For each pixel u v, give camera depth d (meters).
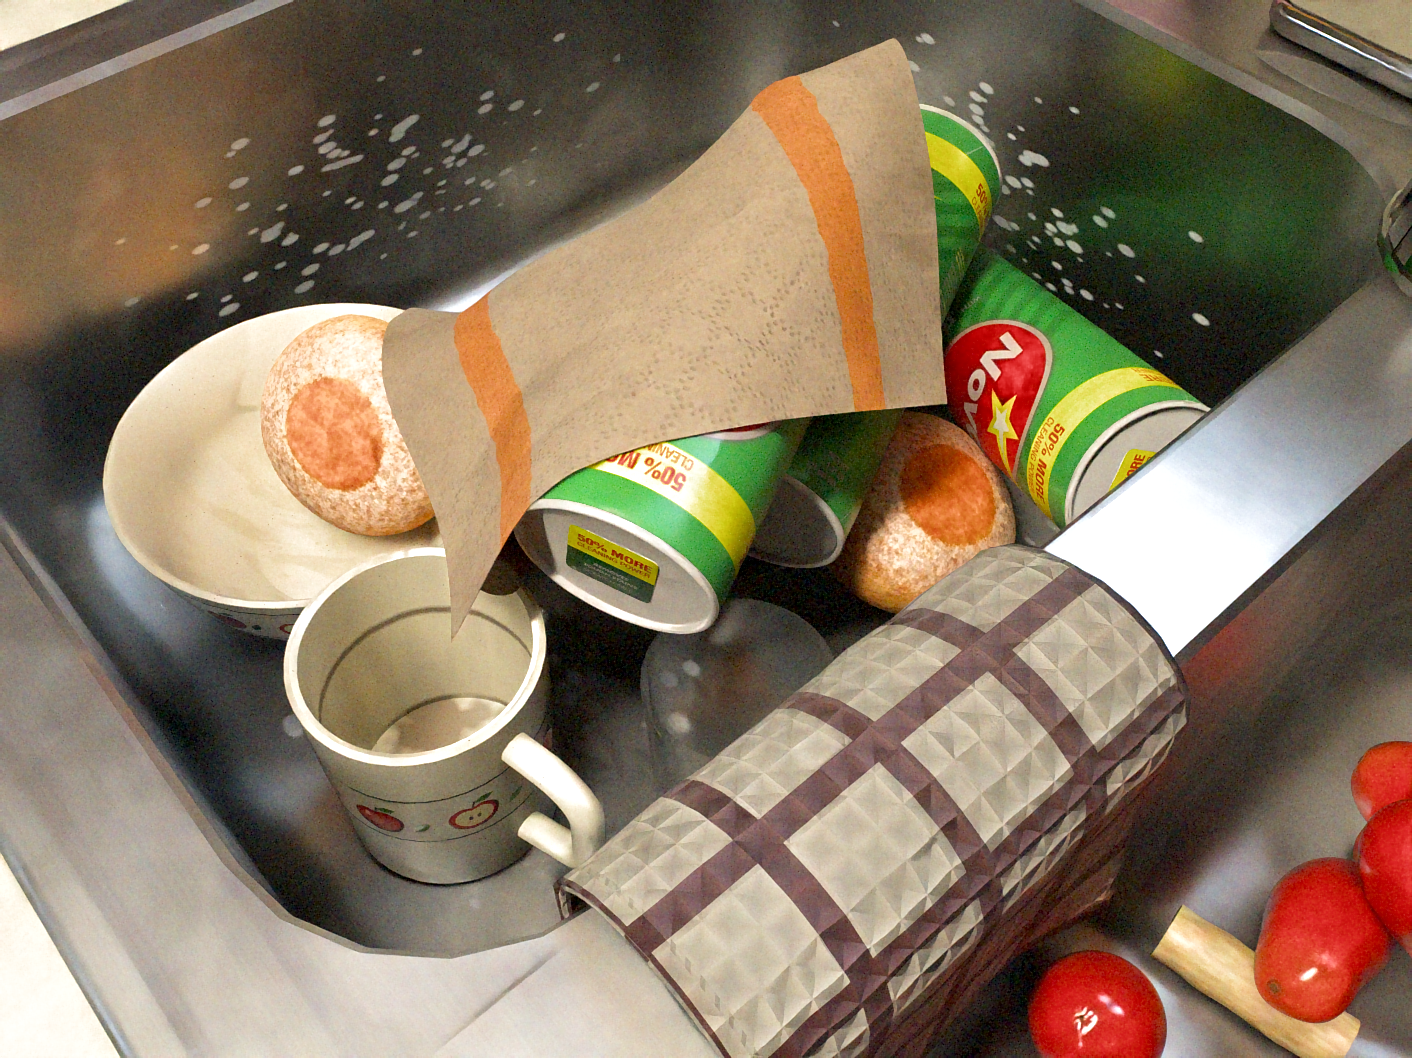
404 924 0.462
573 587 0.418
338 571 0.549
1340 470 0.362
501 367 0.438
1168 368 0.568
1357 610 0.478
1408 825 0.399
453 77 0.584
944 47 0.575
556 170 0.657
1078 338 0.498
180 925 0.283
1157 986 0.449
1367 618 0.494
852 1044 0.276
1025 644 0.310
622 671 0.528
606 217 0.687
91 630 0.506
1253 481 0.359
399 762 0.395
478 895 0.469
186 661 0.527
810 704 0.310
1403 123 0.458
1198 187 0.513
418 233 0.622
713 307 0.393
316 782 0.495
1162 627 0.330
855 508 0.463
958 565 0.505
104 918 0.283
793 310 0.399
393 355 0.504
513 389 0.430
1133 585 0.338
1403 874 0.396
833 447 0.452
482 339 0.450
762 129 0.432
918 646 0.314
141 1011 0.271
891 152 0.433
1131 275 0.559
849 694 0.307
